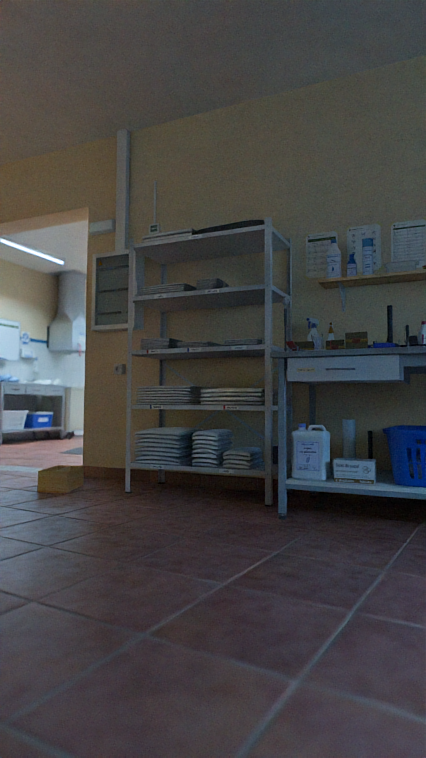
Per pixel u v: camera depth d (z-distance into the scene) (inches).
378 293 125.37
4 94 140.83
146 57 125.41
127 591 63.26
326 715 38.36
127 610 57.49
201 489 137.64
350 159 130.24
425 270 113.79
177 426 146.56
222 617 55.75
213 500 122.22
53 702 39.86
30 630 52.36
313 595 62.30
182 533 91.34
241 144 143.39
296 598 61.31
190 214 148.94
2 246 279.08
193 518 103.20
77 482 138.59
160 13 111.19
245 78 133.34
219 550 80.99
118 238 156.82
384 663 46.09
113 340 157.73
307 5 108.74
